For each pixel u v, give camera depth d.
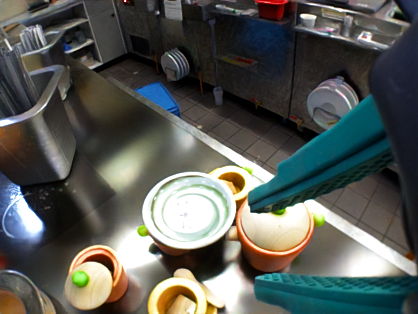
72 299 0.197
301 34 1.180
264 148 1.584
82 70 0.759
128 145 0.444
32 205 0.365
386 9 0.942
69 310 0.231
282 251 0.191
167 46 2.342
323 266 0.222
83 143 0.470
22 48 0.634
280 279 0.088
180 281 0.215
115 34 2.881
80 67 0.783
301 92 1.413
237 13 1.416
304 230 0.197
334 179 0.065
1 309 0.181
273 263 0.204
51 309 0.163
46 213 0.349
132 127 0.483
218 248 0.270
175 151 0.412
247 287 0.227
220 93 1.973
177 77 2.189
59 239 0.310
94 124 0.514
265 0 1.267
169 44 2.300
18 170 0.364
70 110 0.578
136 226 0.313
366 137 0.051
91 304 0.194
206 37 1.862
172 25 2.033
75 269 0.223
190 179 0.293
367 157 0.051
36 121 0.317
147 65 2.903
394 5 0.984
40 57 0.534
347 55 1.072
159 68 2.783
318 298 0.059
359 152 0.054
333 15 1.034
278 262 0.201
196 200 0.277
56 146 0.361
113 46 2.927
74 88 0.668
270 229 0.198
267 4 1.204
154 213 0.266
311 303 0.060
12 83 0.322
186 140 0.428
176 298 0.219
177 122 0.564
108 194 0.363
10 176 0.371
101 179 0.390
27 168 0.362
